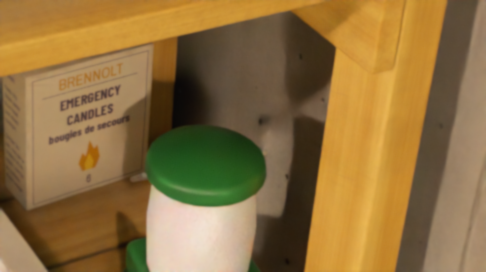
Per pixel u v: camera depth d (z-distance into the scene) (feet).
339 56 2.988
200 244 3.099
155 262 3.201
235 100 3.974
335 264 3.220
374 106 2.917
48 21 2.315
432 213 3.256
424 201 3.273
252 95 3.878
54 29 2.293
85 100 3.596
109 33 2.340
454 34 3.018
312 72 3.570
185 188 3.010
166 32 2.413
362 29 2.780
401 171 3.024
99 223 3.659
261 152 3.154
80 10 2.359
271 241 3.992
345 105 3.015
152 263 3.220
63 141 3.625
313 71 3.564
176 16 2.406
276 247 3.975
